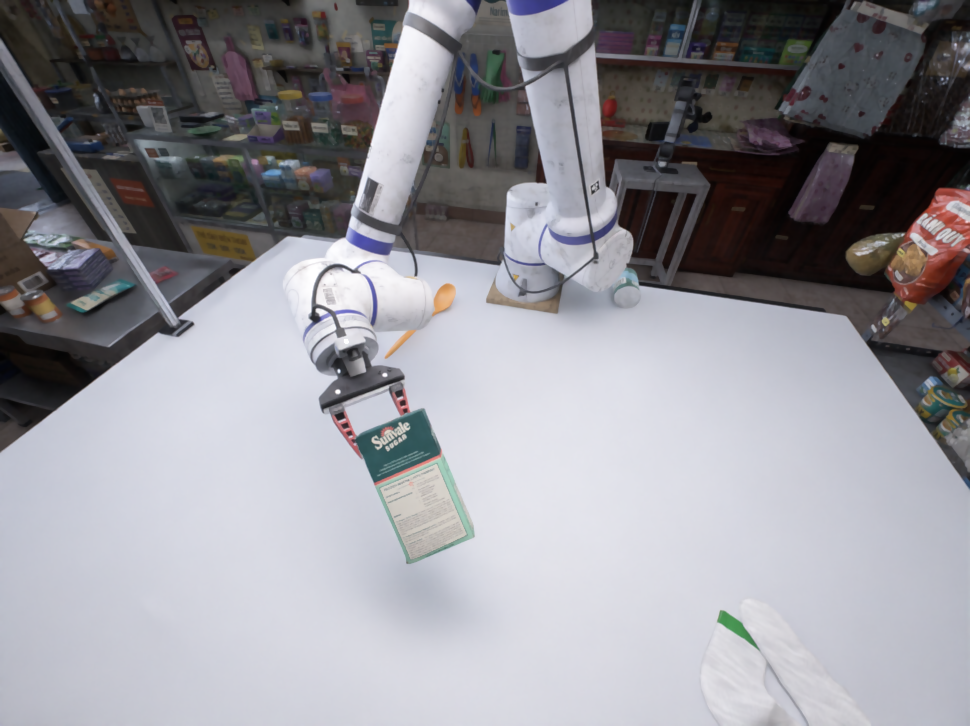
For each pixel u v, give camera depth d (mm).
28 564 618
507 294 1161
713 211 2588
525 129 2917
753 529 689
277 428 826
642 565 642
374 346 590
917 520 705
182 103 3357
